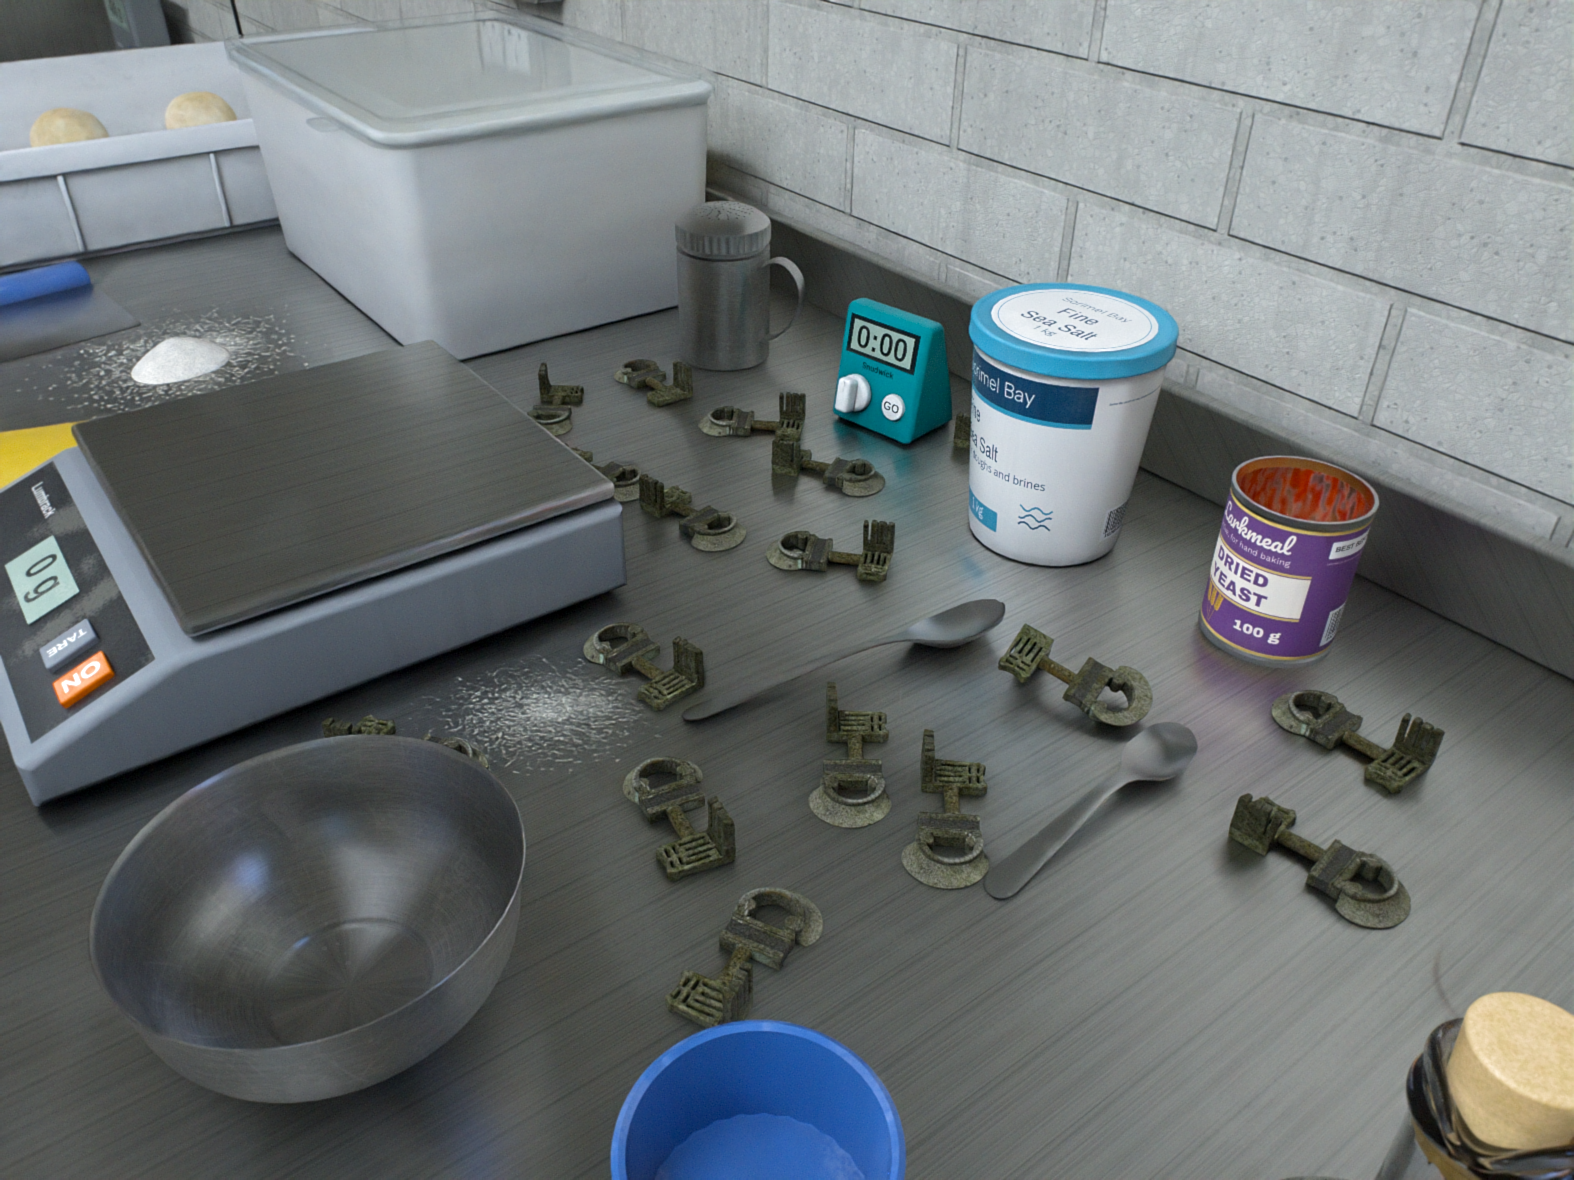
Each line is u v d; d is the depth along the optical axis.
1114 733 0.575
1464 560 0.635
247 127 1.116
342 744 0.473
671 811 0.521
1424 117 0.597
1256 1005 0.450
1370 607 0.664
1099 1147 0.403
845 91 0.928
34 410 0.844
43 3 2.573
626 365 0.900
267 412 0.689
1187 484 0.765
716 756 0.559
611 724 0.577
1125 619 0.652
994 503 0.687
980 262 0.872
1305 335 0.686
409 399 0.705
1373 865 0.496
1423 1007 0.450
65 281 1.002
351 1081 0.382
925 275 0.913
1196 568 0.694
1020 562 0.697
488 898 0.464
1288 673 0.615
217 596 0.538
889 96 0.892
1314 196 0.655
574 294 0.948
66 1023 0.438
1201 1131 0.408
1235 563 0.607
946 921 0.481
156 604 0.557
